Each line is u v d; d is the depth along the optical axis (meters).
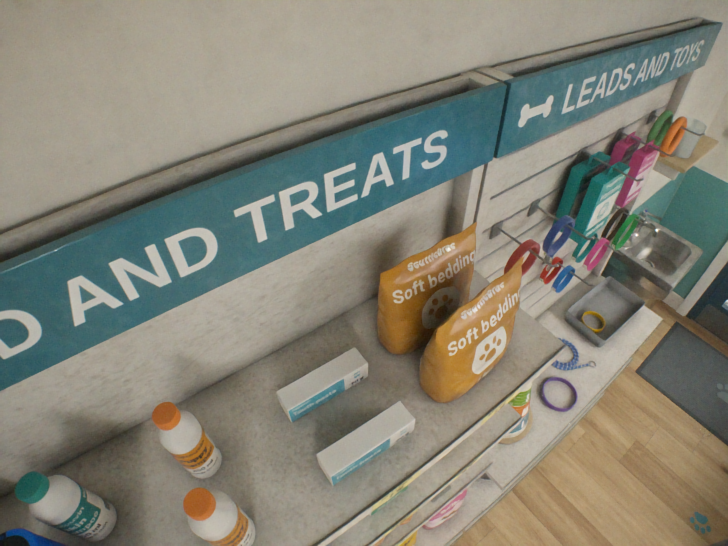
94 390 0.534
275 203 0.486
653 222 2.051
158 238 0.416
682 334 2.528
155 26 0.379
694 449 1.974
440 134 0.594
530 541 1.714
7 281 0.338
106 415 0.572
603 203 1.046
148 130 0.433
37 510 0.406
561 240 1.054
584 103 0.810
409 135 0.557
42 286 0.362
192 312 0.570
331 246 0.671
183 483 0.560
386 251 0.771
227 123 0.487
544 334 0.755
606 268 2.010
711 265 2.357
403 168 0.587
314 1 0.463
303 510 0.539
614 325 1.656
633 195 1.202
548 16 0.727
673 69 1.030
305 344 0.747
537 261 1.307
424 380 0.650
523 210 1.029
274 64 0.480
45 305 0.373
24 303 0.358
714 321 2.475
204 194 0.422
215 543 0.431
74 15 0.331
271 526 0.522
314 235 0.555
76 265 0.374
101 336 0.434
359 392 0.677
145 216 0.394
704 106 1.793
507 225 1.023
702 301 2.503
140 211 0.392
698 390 2.223
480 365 0.630
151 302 0.453
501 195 0.919
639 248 2.000
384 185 0.583
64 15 0.326
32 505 0.405
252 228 0.486
